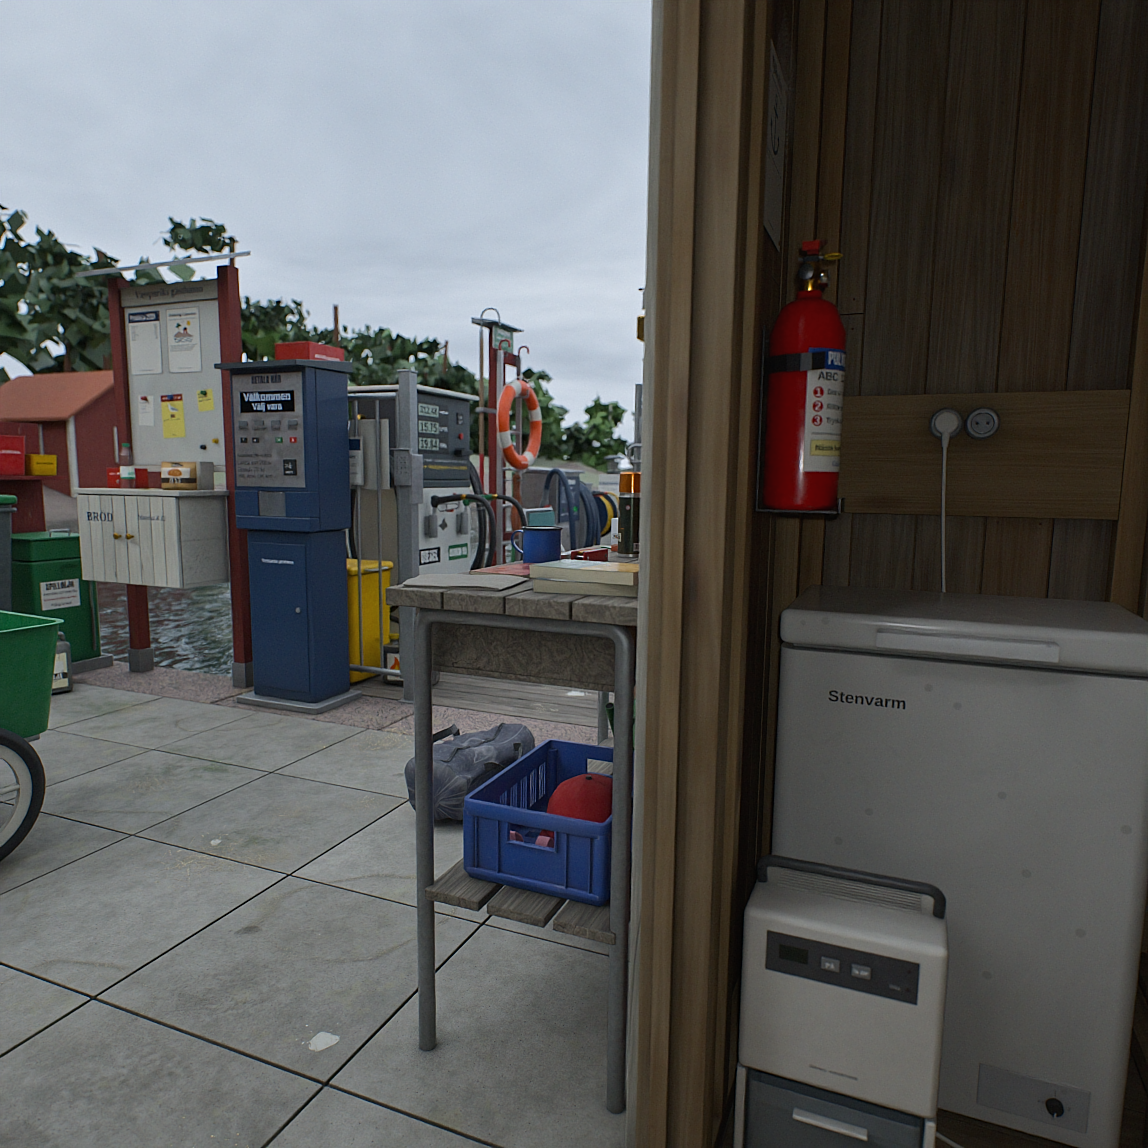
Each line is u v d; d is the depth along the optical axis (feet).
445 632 4.627
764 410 3.971
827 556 5.811
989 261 5.207
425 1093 4.526
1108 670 3.761
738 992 5.213
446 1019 5.145
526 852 4.656
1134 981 3.881
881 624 4.092
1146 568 4.846
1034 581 5.322
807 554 5.710
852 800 4.263
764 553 5.284
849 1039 3.660
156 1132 4.240
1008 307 5.197
